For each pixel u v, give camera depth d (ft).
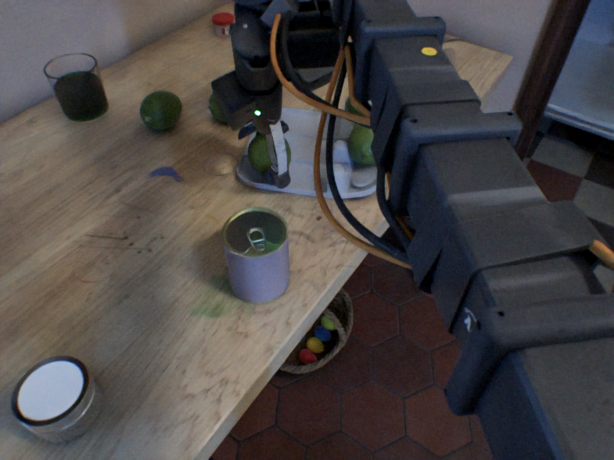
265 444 3.942
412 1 3.590
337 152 2.379
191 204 2.321
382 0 1.078
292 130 2.701
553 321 0.482
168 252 2.122
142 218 2.258
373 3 1.067
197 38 3.427
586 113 5.762
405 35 0.949
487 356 0.496
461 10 3.427
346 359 4.449
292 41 1.399
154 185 2.408
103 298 1.960
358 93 1.035
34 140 2.641
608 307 0.493
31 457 1.553
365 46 0.956
